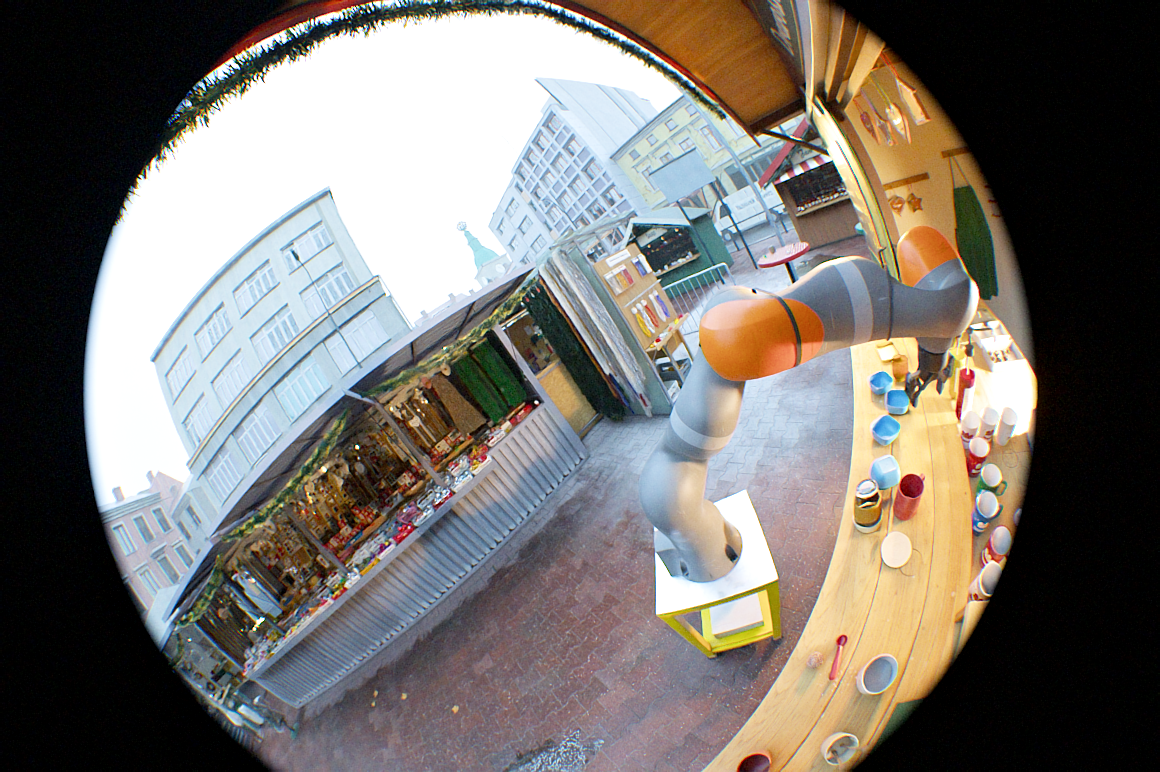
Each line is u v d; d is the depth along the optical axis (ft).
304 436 4.416
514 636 5.478
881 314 0.653
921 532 0.716
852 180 1.811
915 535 0.755
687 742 1.646
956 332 0.345
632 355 9.520
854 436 1.926
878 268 0.618
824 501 3.790
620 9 1.075
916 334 0.547
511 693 3.844
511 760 2.141
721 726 1.642
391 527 8.065
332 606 5.375
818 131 2.098
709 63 1.843
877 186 1.347
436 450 11.738
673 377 11.315
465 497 9.126
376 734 2.696
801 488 4.467
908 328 0.565
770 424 6.646
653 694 2.787
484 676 4.506
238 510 3.339
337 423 4.293
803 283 0.889
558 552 7.734
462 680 4.523
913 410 1.383
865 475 1.545
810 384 6.508
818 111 1.307
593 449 12.120
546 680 3.943
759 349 0.974
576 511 9.065
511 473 9.994
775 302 0.936
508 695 3.808
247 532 2.792
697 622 3.682
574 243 8.240
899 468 1.186
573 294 8.880
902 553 0.772
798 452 5.230
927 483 0.883
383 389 4.772
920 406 1.313
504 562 8.591
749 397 8.235
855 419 2.043
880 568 0.890
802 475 4.683
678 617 2.215
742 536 2.274
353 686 4.670
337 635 5.671
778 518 4.371
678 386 10.430
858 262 0.700
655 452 2.155
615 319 9.249
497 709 3.485
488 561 9.082
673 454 2.006
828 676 0.583
